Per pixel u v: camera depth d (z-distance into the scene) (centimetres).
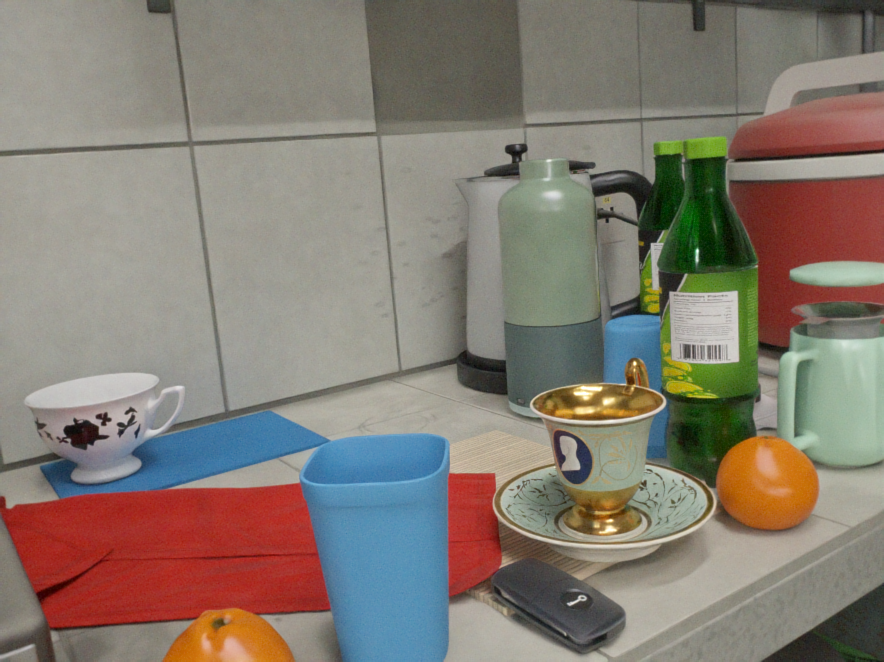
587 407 50.4
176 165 76.4
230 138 78.9
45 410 61.7
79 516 58.7
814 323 53.4
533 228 68.7
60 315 72.2
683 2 112.1
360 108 86.3
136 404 64.2
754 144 84.1
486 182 81.6
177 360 78.5
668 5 110.1
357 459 40.0
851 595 49.1
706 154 51.8
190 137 77.1
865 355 54.1
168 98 75.2
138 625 43.9
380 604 35.3
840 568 48.0
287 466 66.5
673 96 112.6
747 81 121.0
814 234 79.8
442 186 93.0
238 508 56.9
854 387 54.5
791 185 80.6
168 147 75.9
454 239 94.8
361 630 35.8
